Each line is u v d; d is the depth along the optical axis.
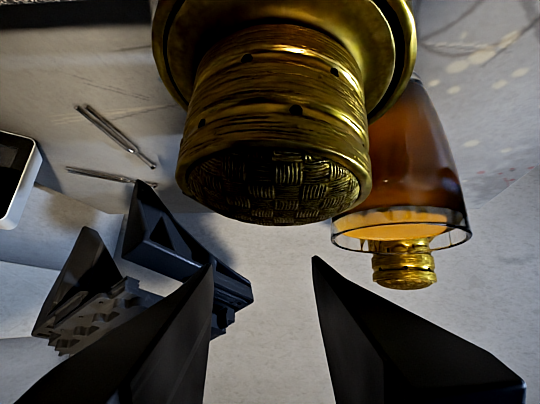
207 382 0.528
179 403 0.079
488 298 0.490
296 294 0.553
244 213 0.098
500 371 0.052
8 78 0.234
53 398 0.052
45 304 0.206
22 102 0.262
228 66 0.086
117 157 0.352
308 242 0.585
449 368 0.054
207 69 0.091
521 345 0.459
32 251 0.484
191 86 0.121
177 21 0.094
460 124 0.259
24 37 0.197
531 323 0.466
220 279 0.202
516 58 0.192
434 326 0.067
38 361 0.490
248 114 0.074
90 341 0.184
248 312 0.558
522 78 0.207
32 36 0.196
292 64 0.079
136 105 0.258
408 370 0.054
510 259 0.504
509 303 0.482
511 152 0.296
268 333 0.538
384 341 0.063
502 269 0.501
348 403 0.083
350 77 0.091
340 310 0.085
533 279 0.487
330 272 0.104
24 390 0.467
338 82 0.083
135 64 0.214
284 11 0.087
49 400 0.052
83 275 0.225
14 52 0.209
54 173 0.406
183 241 0.222
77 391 0.054
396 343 0.062
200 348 0.100
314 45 0.084
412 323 0.069
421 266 0.296
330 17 0.089
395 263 0.301
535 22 0.168
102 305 0.169
